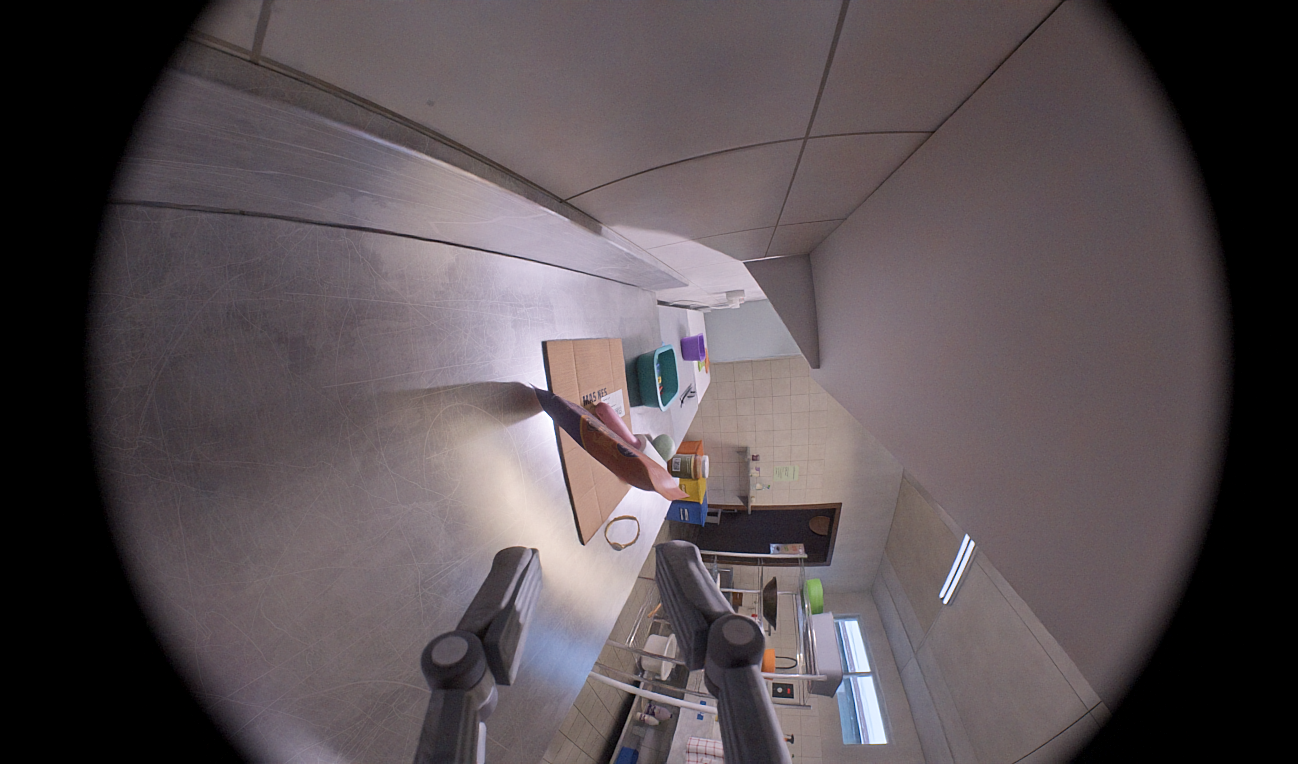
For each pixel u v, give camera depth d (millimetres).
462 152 110
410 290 160
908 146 129
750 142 148
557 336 336
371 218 116
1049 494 57
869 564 2535
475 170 119
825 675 667
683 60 83
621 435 422
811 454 2631
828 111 111
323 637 60
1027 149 51
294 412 83
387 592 106
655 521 598
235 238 51
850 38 62
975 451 113
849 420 2450
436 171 103
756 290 1199
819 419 2555
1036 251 63
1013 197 68
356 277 121
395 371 148
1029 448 73
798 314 518
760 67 86
